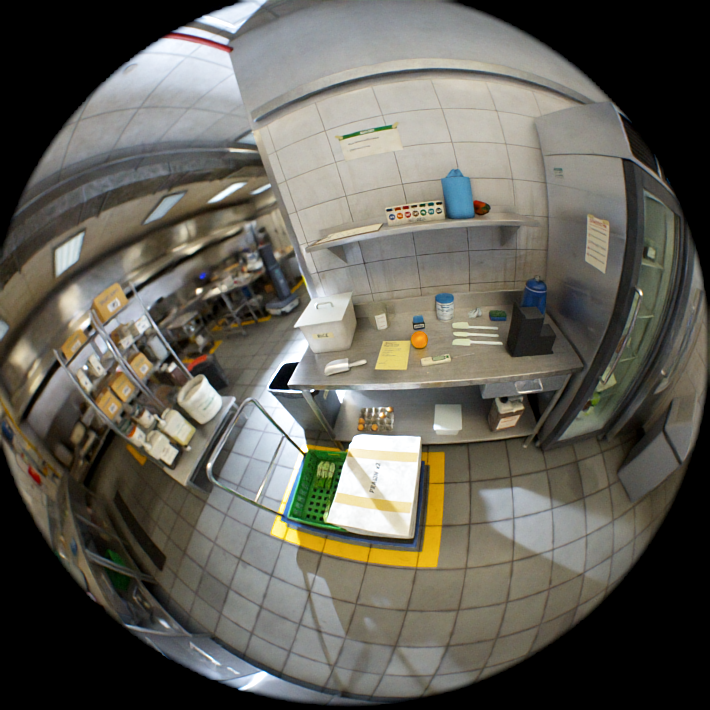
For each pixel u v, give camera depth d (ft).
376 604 2.085
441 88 1.526
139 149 2.762
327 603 2.219
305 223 3.682
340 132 2.464
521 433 3.450
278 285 12.011
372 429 4.676
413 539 2.777
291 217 3.642
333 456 4.314
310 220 3.629
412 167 2.672
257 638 1.228
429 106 1.847
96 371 3.239
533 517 2.427
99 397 3.464
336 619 1.865
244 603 2.089
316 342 3.900
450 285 3.851
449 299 3.524
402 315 4.343
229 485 4.963
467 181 2.158
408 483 2.524
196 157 5.315
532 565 1.587
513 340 2.630
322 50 1.201
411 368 3.155
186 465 4.508
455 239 3.279
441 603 1.766
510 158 2.016
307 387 3.524
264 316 13.825
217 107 3.272
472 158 2.276
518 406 3.278
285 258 16.352
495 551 2.270
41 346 3.397
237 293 16.860
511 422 3.460
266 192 22.865
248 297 16.102
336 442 4.934
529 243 2.842
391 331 4.013
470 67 0.938
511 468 3.520
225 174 8.455
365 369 3.409
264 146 2.723
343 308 3.736
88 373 7.822
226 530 3.799
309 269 4.303
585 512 1.704
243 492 4.741
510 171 2.173
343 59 1.368
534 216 2.497
